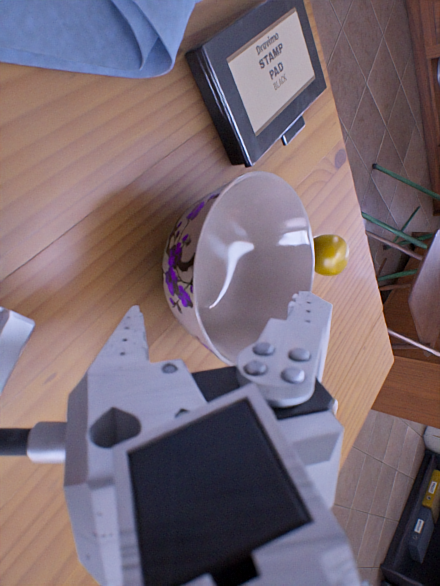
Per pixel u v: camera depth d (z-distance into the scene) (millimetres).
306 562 56
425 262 1544
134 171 219
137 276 226
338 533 58
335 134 359
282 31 268
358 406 445
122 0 192
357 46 1975
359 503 2500
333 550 56
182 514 67
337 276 385
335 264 259
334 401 379
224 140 258
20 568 194
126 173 215
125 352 145
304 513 62
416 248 2561
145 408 108
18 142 176
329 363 390
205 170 255
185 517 67
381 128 2238
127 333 159
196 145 248
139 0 192
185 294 193
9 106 172
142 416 105
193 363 263
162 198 233
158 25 198
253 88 253
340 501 2308
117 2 191
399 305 2258
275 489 66
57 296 195
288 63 275
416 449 3186
